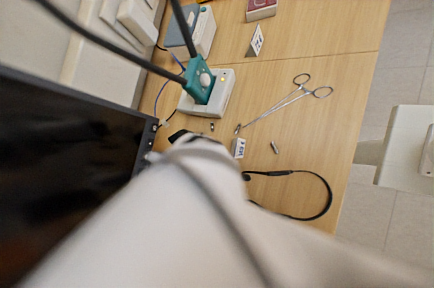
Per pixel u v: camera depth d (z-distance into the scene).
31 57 0.175
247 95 0.245
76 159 0.132
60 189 0.125
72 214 0.139
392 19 0.875
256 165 0.227
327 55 0.209
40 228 0.119
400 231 0.764
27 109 0.097
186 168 0.053
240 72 0.255
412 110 0.214
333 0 0.213
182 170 0.050
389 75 0.851
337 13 0.209
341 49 0.202
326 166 0.194
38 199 0.113
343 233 0.848
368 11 0.196
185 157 0.071
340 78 0.199
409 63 0.825
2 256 0.102
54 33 0.188
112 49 0.088
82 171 0.139
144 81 0.339
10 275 0.109
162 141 0.302
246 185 0.229
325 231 0.186
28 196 0.108
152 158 0.079
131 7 0.205
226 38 0.273
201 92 0.204
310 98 0.210
